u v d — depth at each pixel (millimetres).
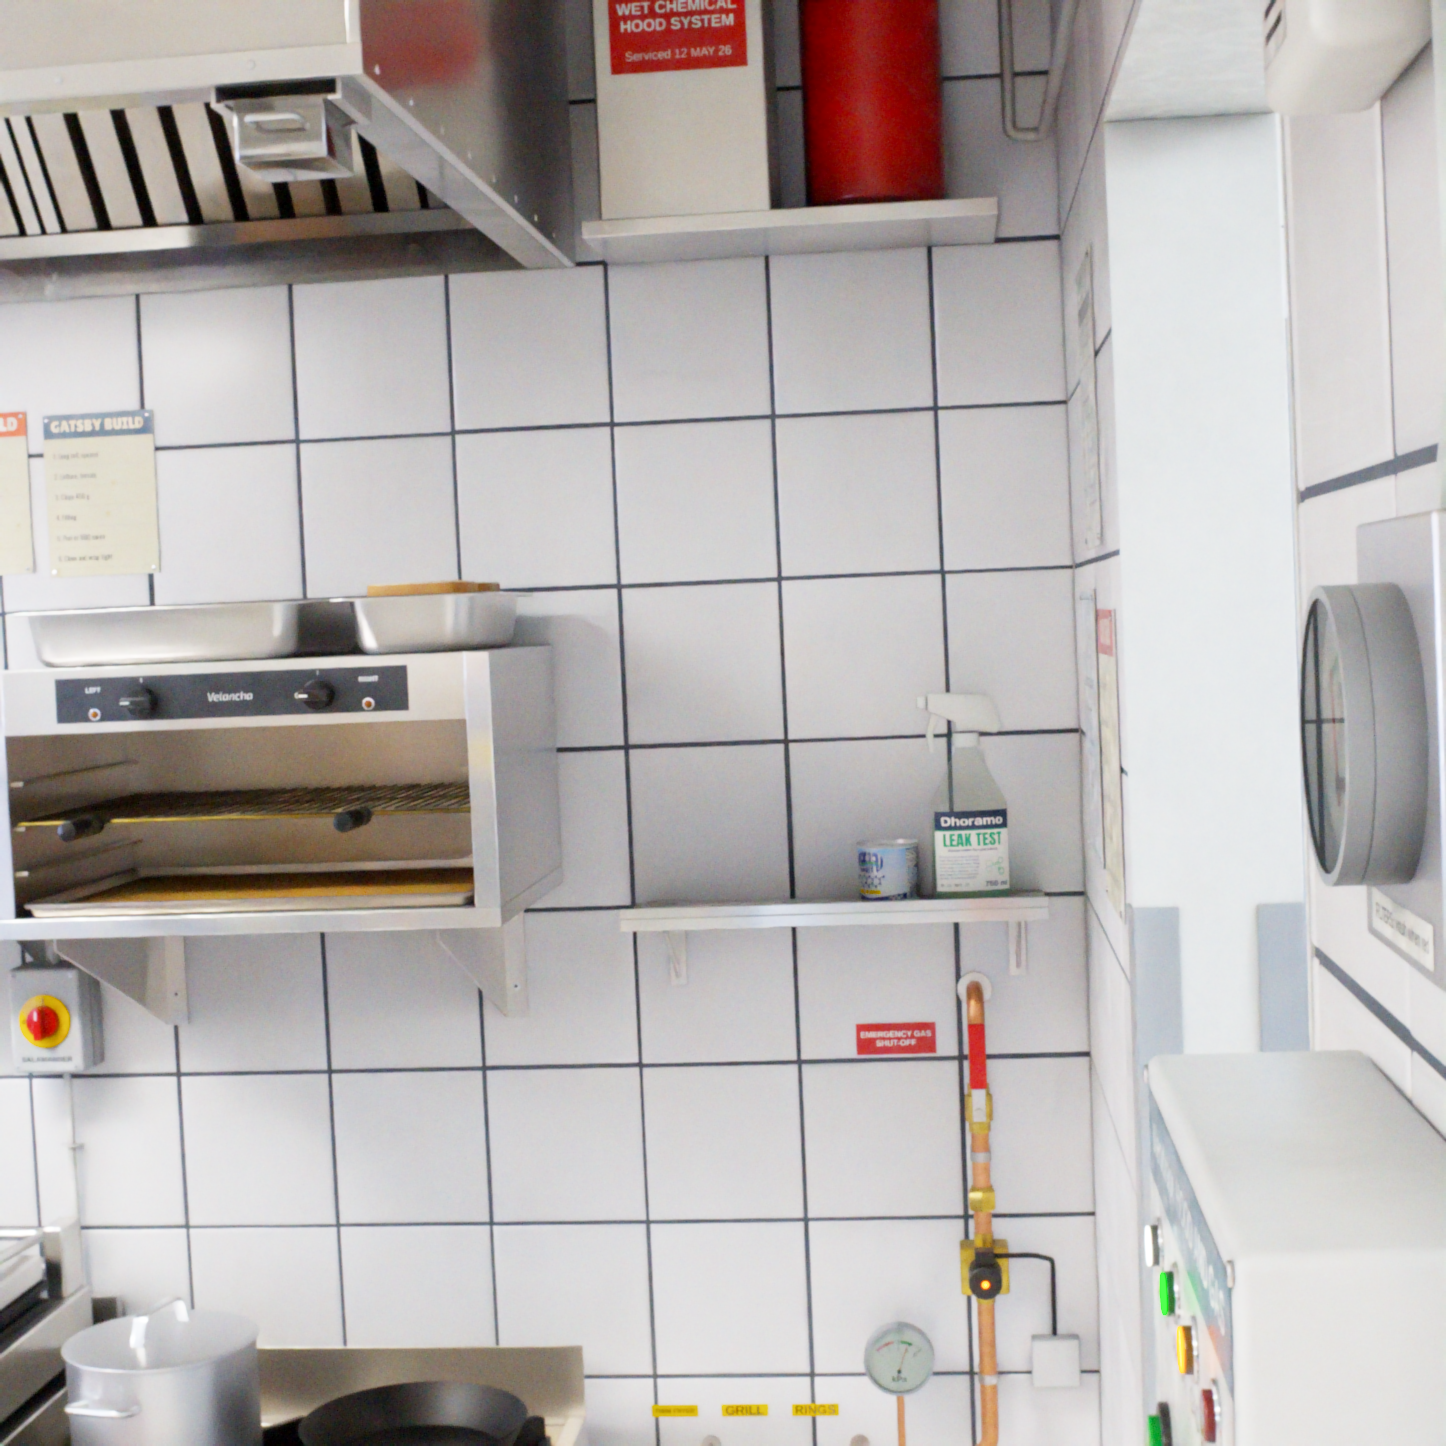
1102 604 2296
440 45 2088
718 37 2618
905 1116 2850
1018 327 2789
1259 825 2021
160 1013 2901
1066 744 2808
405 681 2466
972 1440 2863
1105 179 2028
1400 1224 629
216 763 2881
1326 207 894
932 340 2802
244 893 2658
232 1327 2622
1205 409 2008
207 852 2888
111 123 2644
